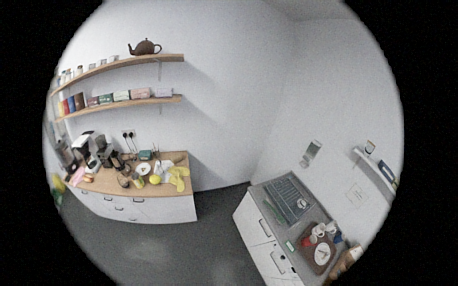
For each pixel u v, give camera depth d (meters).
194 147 1.075
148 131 0.819
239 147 1.287
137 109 0.688
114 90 0.518
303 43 0.631
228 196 1.577
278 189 0.788
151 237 0.754
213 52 0.667
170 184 0.684
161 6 0.293
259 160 1.589
